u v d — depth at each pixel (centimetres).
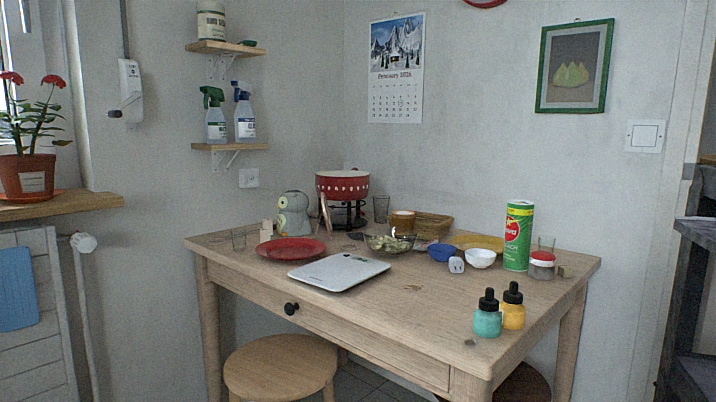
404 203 167.6
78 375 117.8
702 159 130.6
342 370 191.4
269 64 151.0
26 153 109.9
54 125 115.4
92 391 116.5
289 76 158.4
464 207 149.9
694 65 101.0
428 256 119.0
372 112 171.2
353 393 175.2
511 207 106.2
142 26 117.8
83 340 117.6
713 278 119.2
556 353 135.0
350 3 171.7
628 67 111.3
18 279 95.3
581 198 123.7
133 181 121.9
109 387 124.7
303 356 121.5
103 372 122.8
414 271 106.9
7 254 93.1
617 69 113.0
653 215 112.2
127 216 122.0
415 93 156.3
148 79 121.0
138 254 125.8
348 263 106.9
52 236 102.1
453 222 153.8
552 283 100.1
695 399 71.0
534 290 95.7
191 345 143.3
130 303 126.0
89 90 110.3
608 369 125.1
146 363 132.2
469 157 145.9
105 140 114.9
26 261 96.1
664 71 106.2
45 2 110.0
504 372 82.8
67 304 113.4
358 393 175.3
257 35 145.7
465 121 145.0
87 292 116.7
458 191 150.7
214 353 140.3
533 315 83.2
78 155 119.9
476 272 106.8
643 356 117.1
